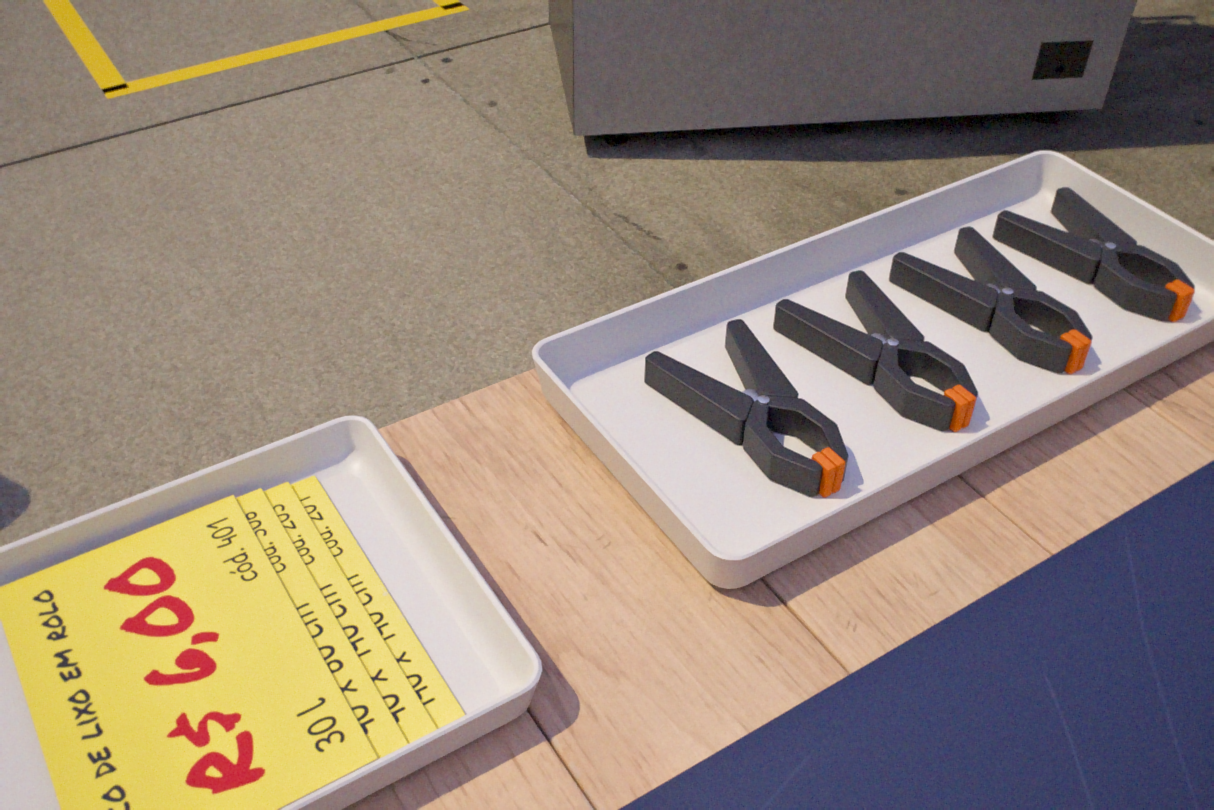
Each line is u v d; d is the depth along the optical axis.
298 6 2.656
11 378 1.701
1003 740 0.431
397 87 2.373
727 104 2.142
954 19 2.085
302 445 0.518
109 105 2.307
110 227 1.991
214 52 2.482
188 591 0.465
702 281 0.595
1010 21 2.102
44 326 1.791
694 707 0.444
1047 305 0.599
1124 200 0.663
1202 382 0.587
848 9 2.047
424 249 1.952
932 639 0.464
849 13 2.052
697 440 0.546
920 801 0.412
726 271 0.601
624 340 0.585
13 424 1.629
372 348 1.760
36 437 1.611
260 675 0.436
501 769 0.424
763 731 0.433
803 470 0.511
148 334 1.779
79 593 0.463
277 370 1.721
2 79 2.385
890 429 0.553
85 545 0.483
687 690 0.450
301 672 0.437
